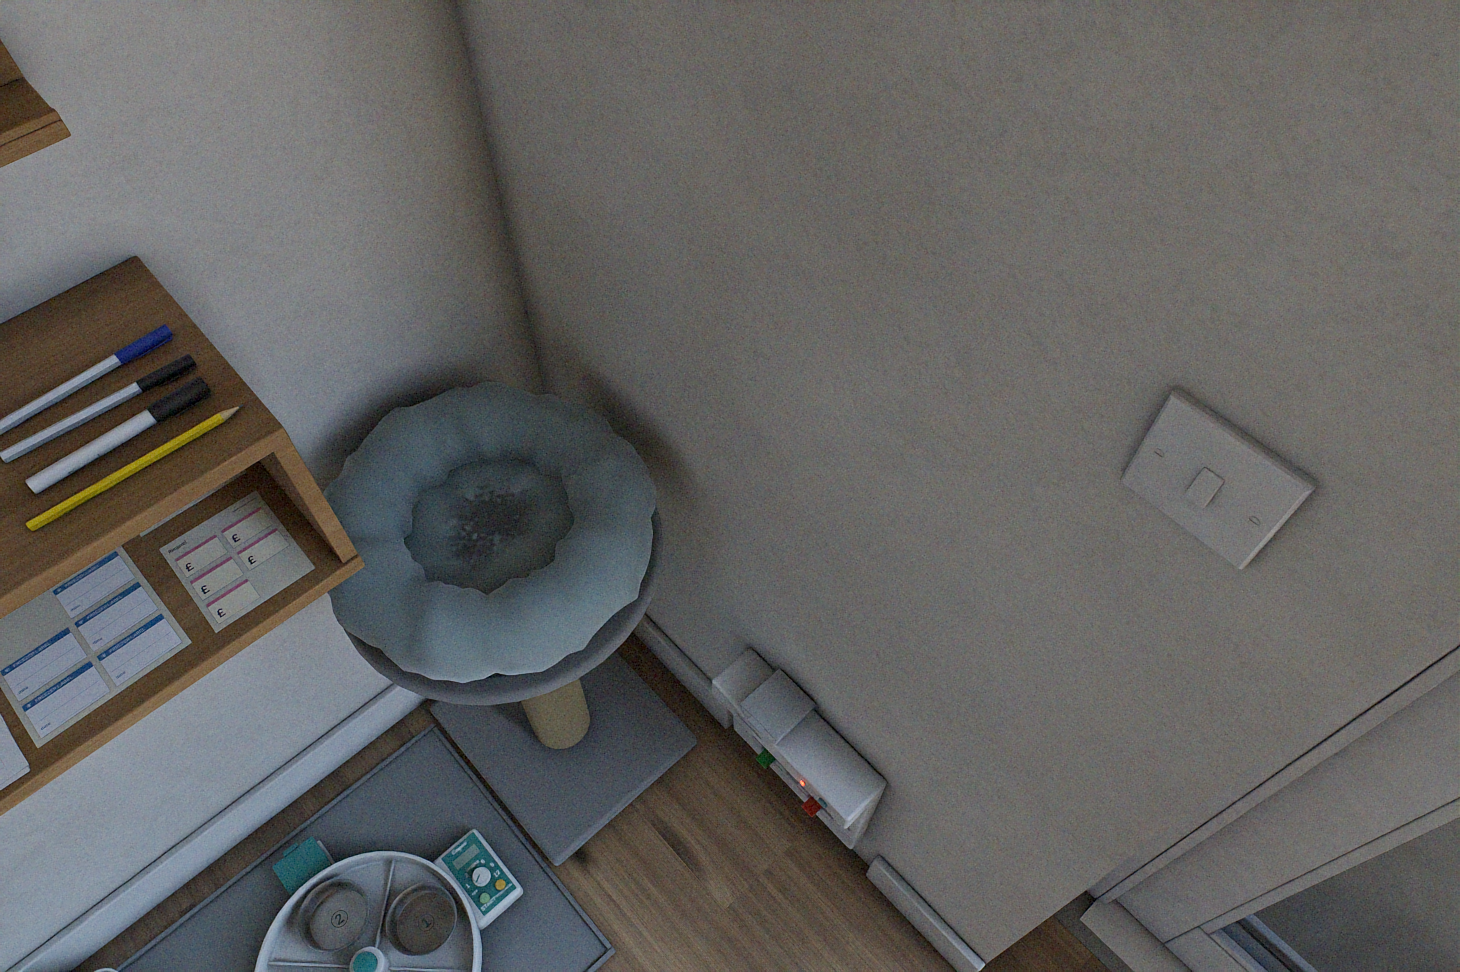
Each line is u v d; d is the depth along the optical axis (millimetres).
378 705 1614
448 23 952
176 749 1354
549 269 1147
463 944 1492
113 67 776
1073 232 555
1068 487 684
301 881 1520
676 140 798
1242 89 440
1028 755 954
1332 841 1066
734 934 1519
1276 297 485
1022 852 1097
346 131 949
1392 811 972
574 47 832
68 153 793
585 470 1128
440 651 1021
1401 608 536
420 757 1658
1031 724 915
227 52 828
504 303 1249
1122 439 619
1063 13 483
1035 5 492
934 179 611
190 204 888
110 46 766
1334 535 541
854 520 944
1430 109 390
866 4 572
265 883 1551
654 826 1604
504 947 1505
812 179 699
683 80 745
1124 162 505
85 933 1449
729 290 871
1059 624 787
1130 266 539
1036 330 620
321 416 1156
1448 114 386
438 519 1165
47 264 835
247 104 867
